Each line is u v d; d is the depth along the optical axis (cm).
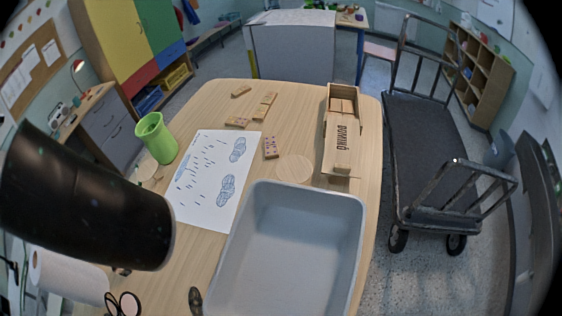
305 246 38.7
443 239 91.3
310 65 95.3
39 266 15.4
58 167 9.0
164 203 21.2
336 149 44.8
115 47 117.6
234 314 31.9
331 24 76.9
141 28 131.0
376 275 90.6
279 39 87.5
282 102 65.5
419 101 122.9
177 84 217.9
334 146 45.4
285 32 83.5
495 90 89.0
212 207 46.4
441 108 117.1
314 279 34.6
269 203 44.6
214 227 43.5
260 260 38.1
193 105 72.2
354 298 31.3
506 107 85.2
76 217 10.0
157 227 18.2
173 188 50.9
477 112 121.2
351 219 38.3
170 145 53.7
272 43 90.4
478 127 132.0
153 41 155.7
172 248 19.7
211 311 27.5
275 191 40.8
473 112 130.8
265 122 60.7
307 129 57.0
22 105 58.4
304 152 52.5
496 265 63.0
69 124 94.8
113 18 99.1
